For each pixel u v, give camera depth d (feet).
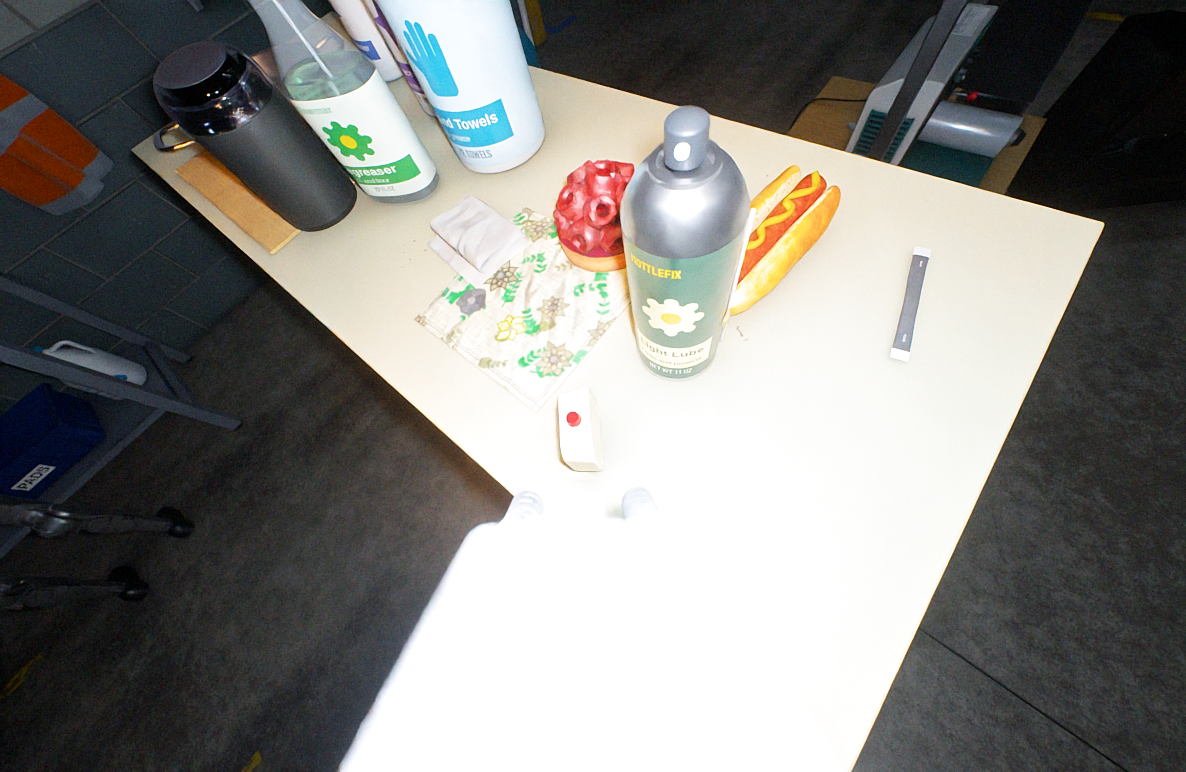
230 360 6.293
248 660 4.289
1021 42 4.499
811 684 0.743
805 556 0.832
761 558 0.845
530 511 0.495
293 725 3.946
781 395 0.986
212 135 1.201
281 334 6.338
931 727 3.142
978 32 3.593
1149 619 3.182
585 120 1.607
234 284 6.641
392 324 1.320
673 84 7.300
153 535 5.171
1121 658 3.117
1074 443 3.785
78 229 5.055
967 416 0.891
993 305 0.987
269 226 1.660
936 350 0.965
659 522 0.177
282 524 4.908
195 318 6.466
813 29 7.254
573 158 1.519
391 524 4.656
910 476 0.860
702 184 0.561
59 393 5.223
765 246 1.027
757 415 0.975
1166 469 3.575
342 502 4.890
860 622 0.769
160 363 5.644
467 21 1.134
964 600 3.437
